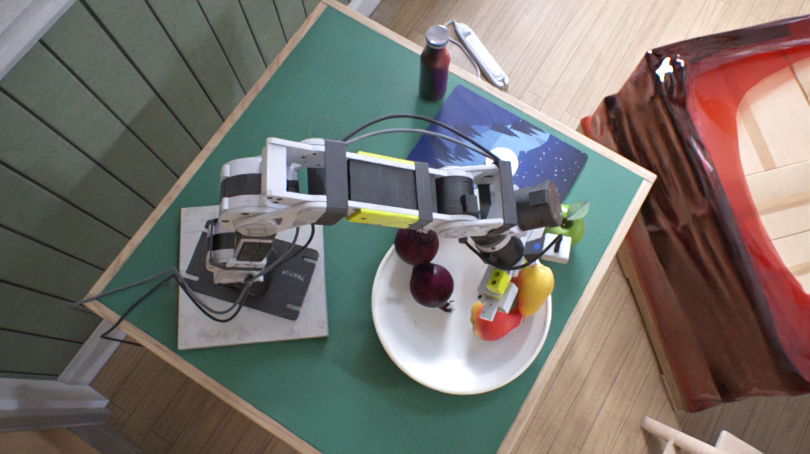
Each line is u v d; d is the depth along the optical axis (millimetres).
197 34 1262
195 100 1385
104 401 1589
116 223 1366
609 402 1635
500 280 811
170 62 1234
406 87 1125
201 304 952
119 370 1638
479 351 974
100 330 1546
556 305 1007
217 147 1082
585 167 1083
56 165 1100
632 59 1961
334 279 1013
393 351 926
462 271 1014
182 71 1285
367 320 994
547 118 1112
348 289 1009
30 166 1046
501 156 946
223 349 975
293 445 934
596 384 1649
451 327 985
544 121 1110
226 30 1347
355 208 621
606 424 1618
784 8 2031
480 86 1129
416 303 996
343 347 980
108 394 1618
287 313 968
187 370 965
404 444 937
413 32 1976
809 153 1332
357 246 1031
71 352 1488
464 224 686
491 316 834
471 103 1114
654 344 1649
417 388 962
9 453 1104
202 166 1070
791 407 1640
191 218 1023
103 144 1184
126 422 1598
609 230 1048
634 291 1696
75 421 1440
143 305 994
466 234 711
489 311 840
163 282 985
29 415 1249
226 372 965
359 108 1111
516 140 1093
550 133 1102
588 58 1959
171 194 1054
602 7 2019
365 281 1013
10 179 1022
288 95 1116
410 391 961
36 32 888
